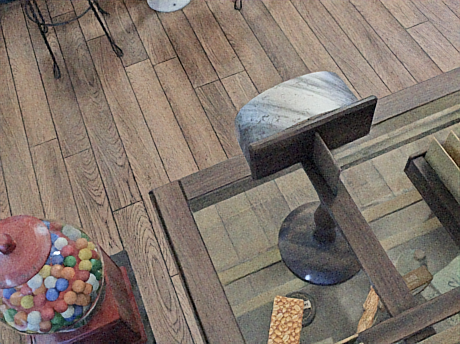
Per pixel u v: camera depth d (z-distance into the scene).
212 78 2.375
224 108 2.275
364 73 2.305
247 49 2.452
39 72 2.503
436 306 0.523
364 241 0.578
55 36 2.628
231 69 2.394
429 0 2.510
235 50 2.456
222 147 2.165
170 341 1.759
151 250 1.946
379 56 2.350
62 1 2.770
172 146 2.193
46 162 2.211
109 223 2.024
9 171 2.204
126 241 1.976
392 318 0.521
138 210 2.043
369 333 0.516
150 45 2.528
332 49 2.400
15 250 0.683
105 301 0.871
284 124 0.583
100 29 2.624
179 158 2.156
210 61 2.433
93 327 0.849
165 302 1.834
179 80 2.388
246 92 2.312
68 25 2.663
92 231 2.013
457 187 0.725
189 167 2.128
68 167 2.186
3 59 2.575
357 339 0.514
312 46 2.422
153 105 2.323
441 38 2.372
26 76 2.496
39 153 2.240
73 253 0.779
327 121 0.581
